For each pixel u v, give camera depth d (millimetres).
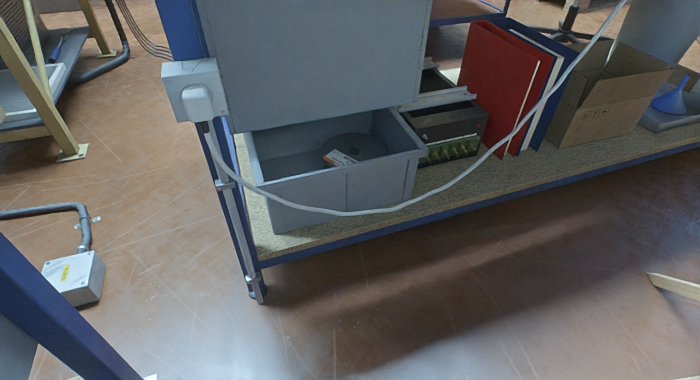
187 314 890
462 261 1025
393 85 846
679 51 1480
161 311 894
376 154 972
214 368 799
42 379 774
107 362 578
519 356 833
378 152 979
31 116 1237
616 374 809
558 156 1121
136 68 1873
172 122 1512
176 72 478
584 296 952
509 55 972
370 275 985
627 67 1185
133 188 1214
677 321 905
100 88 1710
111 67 1847
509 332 875
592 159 1114
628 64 1181
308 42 712
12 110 1240
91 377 576
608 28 2482
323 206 861
